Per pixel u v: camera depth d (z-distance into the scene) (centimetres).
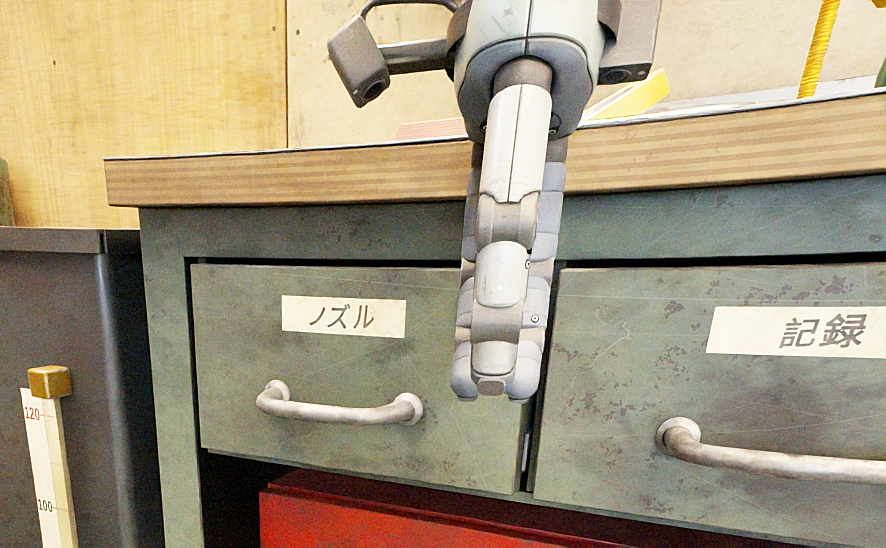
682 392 42.3
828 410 39.5
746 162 37.5
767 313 39.4
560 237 44.0
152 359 61.6
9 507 77.5
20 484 75.5
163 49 117.2
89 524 72.4
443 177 44.3
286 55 108.5
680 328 41.5
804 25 81.8
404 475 52.2
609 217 42.6
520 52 29.1
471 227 36.5
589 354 44.0
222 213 54.3
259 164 49.6
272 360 54.6
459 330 36.6
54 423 70.3
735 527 43.2
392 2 34.2
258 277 53.1
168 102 119.4
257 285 53.3
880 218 37.5
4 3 128.9
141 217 57.9
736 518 43.0
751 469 37.9
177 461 63.7
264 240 53.3
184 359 60.0
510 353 31.3
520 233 29.0
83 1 121.5
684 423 42.4
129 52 120.2
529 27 28.6
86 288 63.4
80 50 124.5
